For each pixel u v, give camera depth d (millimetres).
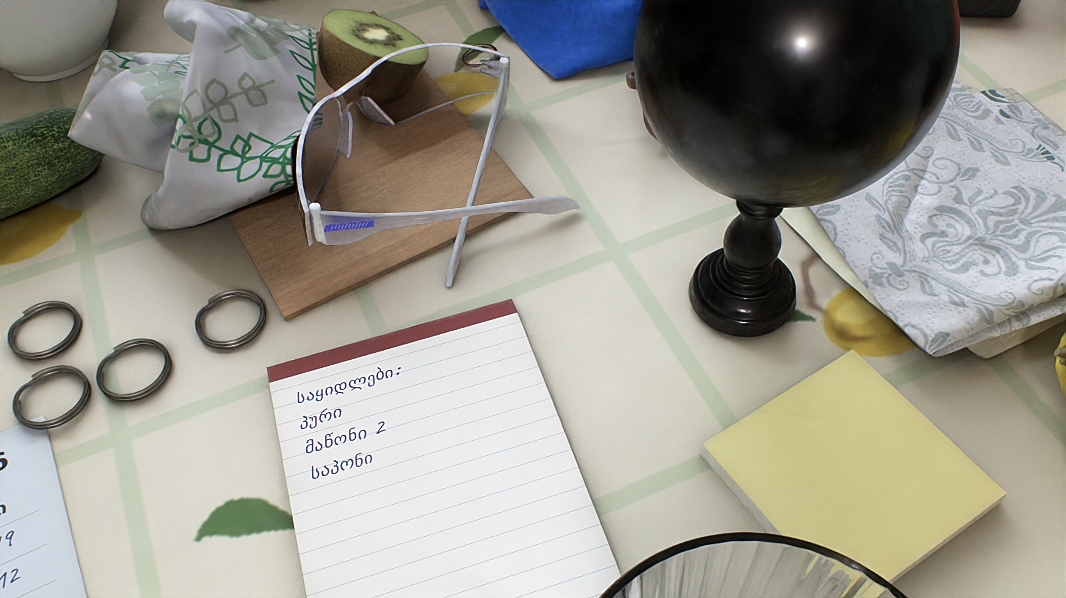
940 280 389
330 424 371
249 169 405
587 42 503
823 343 391
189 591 339
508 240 434
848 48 258
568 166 461
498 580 329
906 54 263
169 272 432
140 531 354
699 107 279
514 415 370
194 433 379
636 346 394
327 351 393
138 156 435
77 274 434
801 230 423
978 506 335
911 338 373
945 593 325
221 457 372
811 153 274
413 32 533
